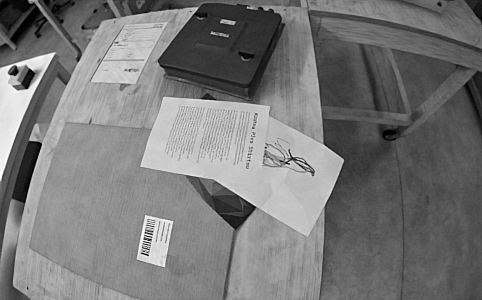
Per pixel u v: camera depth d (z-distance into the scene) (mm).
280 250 318
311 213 333
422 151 1111
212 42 405
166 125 417
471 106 1170
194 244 331
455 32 433
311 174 357
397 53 1409
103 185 385
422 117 855
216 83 411
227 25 421
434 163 1071
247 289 301
